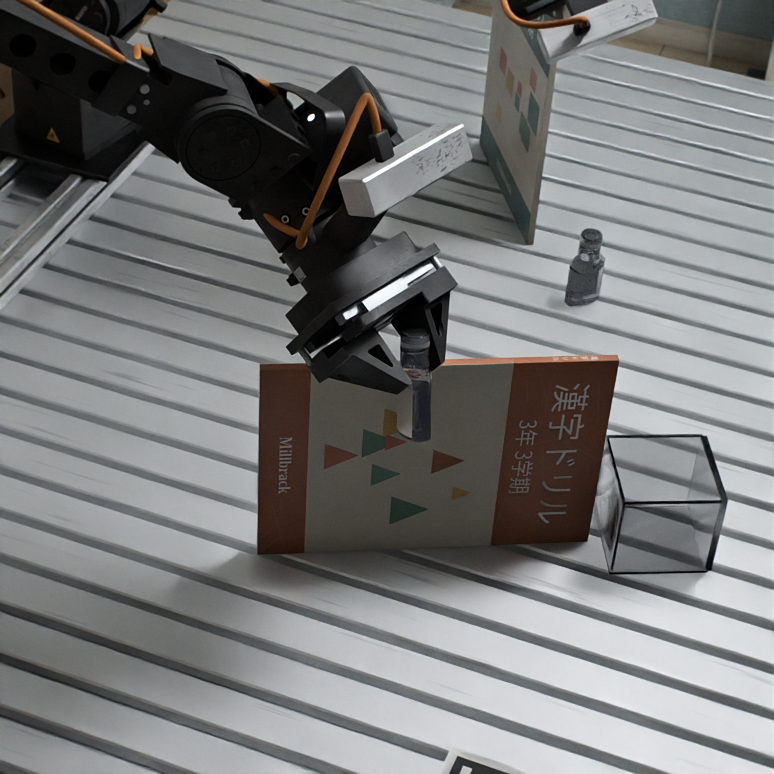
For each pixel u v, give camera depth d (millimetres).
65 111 1706
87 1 1626
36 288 1628
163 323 1600
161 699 1271
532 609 1358
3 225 1713
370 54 1990
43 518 1403
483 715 1280
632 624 1357
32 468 1446
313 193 1210
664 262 1728
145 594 1347
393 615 1345
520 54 1686
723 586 1389
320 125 1185
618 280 1690
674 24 3842
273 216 1212
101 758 1228
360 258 1203
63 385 1527
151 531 1399
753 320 1654
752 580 1404
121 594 1348
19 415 1494
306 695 1281
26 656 1294
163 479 1451
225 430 1495
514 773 1238
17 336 1574
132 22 1718
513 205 1756
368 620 1340
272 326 1607
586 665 1318
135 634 1316
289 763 1234
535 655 1323
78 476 1442
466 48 2020
